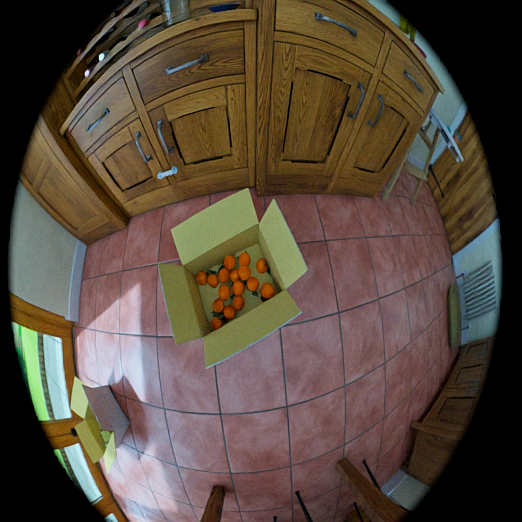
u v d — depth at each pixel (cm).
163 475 44.3
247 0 16.3
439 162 76.2
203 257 63.2
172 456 49.8
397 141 47.3
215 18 16.8
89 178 43.4
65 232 54.0
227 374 64.2
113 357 61.9
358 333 68.1
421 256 80.0
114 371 59.7
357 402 58.5
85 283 72.4
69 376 43.7
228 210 59.8
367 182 77.3
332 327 69.3
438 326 64.1
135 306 70.5
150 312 70.1
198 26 17.8
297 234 81.2
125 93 26.6
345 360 64.9
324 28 17.3
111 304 70.0
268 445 54.8
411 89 19.9
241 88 41.3
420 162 104.1
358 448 49.9
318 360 65.6
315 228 82.3
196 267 66.5
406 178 102.8
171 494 39.7
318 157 65.9
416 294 72.2
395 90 25.4
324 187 83.2
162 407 57.9
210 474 48.5
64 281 53.2
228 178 79.9
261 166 68.6
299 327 69.6
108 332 65.6
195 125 51.4
